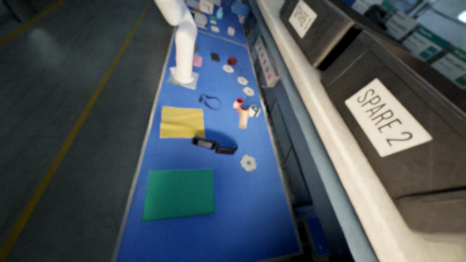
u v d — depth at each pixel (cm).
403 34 61.3
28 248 95.8
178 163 68.0
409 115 15.9
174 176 64.0
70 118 145.1
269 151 90.3
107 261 104.1
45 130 132.9
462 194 12.4
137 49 228.8
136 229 51.1
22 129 127.7
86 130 144.2
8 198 104.2
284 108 85.9
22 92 143.0
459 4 866.6
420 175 14.8
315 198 60.6
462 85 46.3
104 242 108.5
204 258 53.1
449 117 13.4
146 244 50.0
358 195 16.9
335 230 51.8
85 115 151.2
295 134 75.2
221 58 128.4
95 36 213.9
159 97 84.2
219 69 118.6
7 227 97.4
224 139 83.8
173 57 107.3
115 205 121.6
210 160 74.1
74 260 99.4
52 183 115.9
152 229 52.6
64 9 221.9
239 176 74.8
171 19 67.9
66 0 233.8
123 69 199.1
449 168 13.2
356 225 18.5
